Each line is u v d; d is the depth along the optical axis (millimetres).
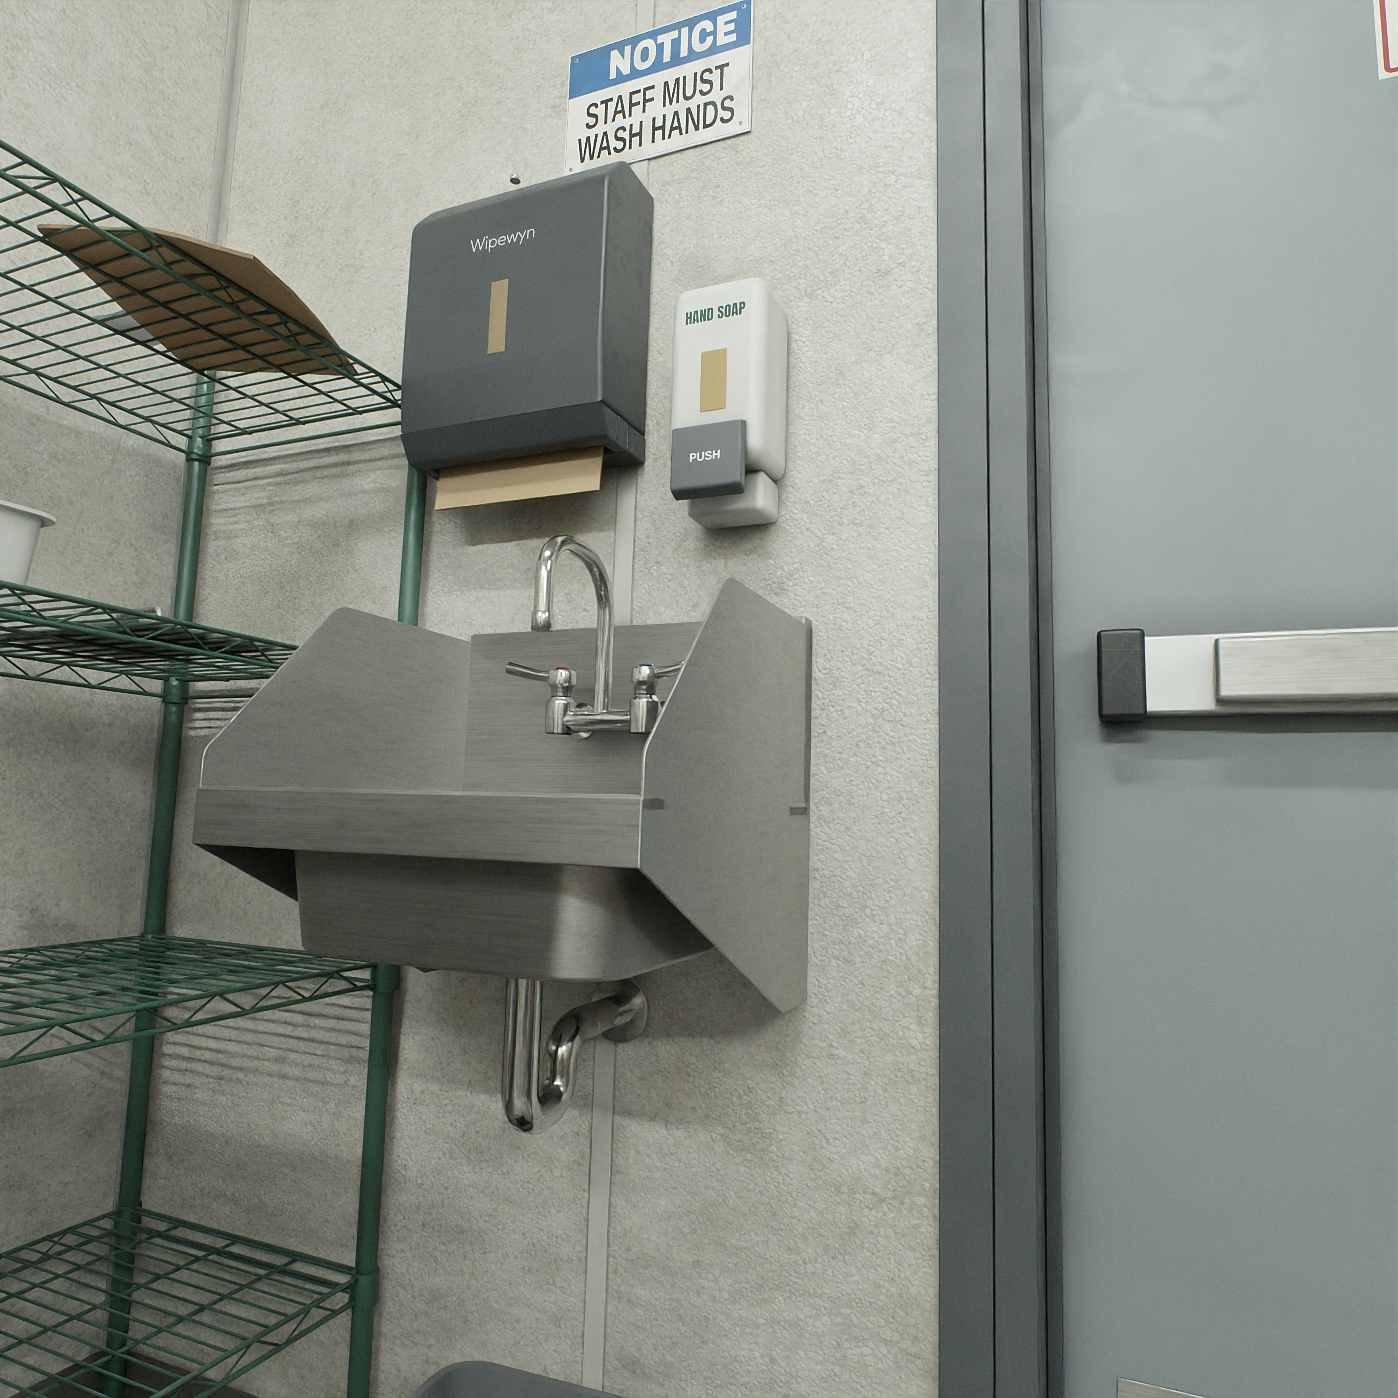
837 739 1016
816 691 1031
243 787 808
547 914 726
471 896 754
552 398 1077
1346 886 907
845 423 1056
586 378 1060
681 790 716
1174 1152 936
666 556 1124
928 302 1035
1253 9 1036
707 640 769
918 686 989
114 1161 1324
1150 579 1008
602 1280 1043
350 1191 1190
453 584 1242
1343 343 964
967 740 951
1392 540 926
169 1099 1329
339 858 808
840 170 1096
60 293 1282
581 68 1258
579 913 723
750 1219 990
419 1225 1145
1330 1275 875
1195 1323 911
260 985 1001
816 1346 948
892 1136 944
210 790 819
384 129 1395
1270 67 1022
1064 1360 951
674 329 1051
